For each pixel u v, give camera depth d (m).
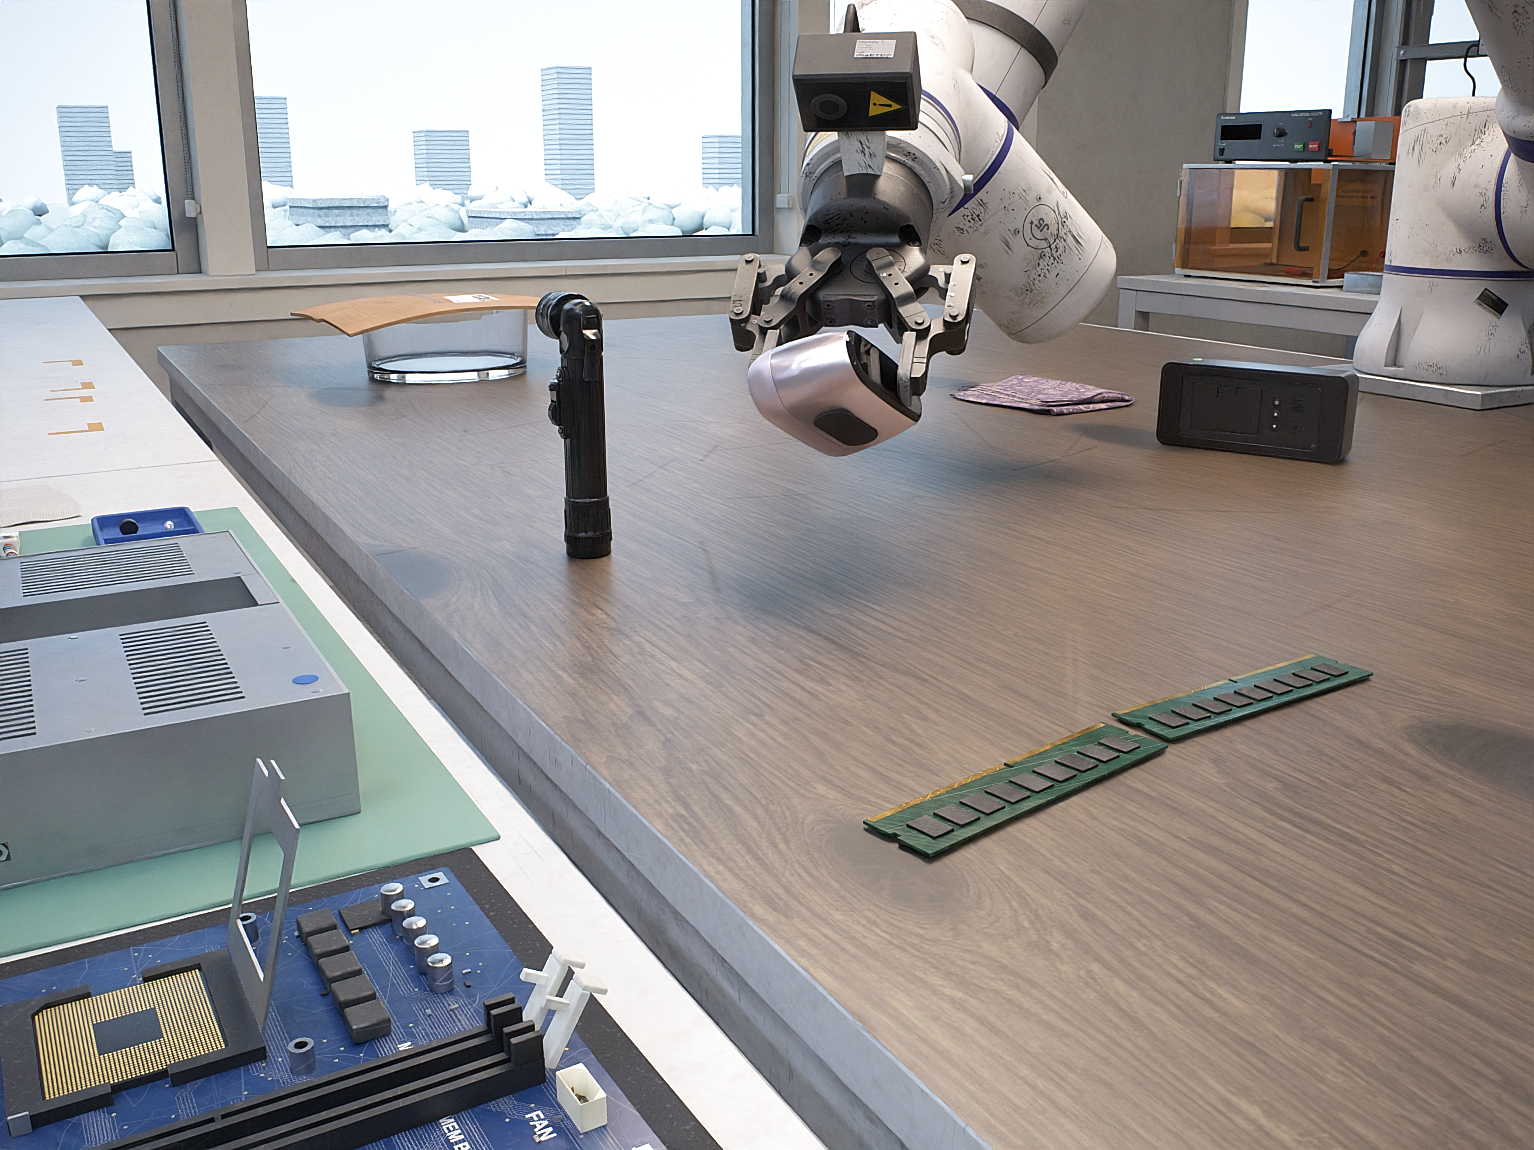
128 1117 0.276
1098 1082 0.320
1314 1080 0.320
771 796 0.472
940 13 0.872
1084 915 0.395
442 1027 0.308
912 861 0.427
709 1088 0.302
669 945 0.479
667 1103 0.285
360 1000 0.312
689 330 1.964
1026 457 1.058
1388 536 0.823
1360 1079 0.320
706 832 0.446
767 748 0.513
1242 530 0.837
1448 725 0.533
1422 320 1.354
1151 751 0.503
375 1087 0.281
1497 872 0.417
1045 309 0.929
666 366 1.577
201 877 0.389
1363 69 4.793
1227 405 1.073
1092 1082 0.320
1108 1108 0.311
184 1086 0.286
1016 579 0.732
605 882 0.530
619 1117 0.279
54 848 0.385
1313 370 1.045
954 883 0.413
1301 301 2.594
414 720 0.511
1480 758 0.502
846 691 0.570
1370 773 0.490
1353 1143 0.298
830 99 0.728
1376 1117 0.307
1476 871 0.418
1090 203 4.047
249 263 2.938
